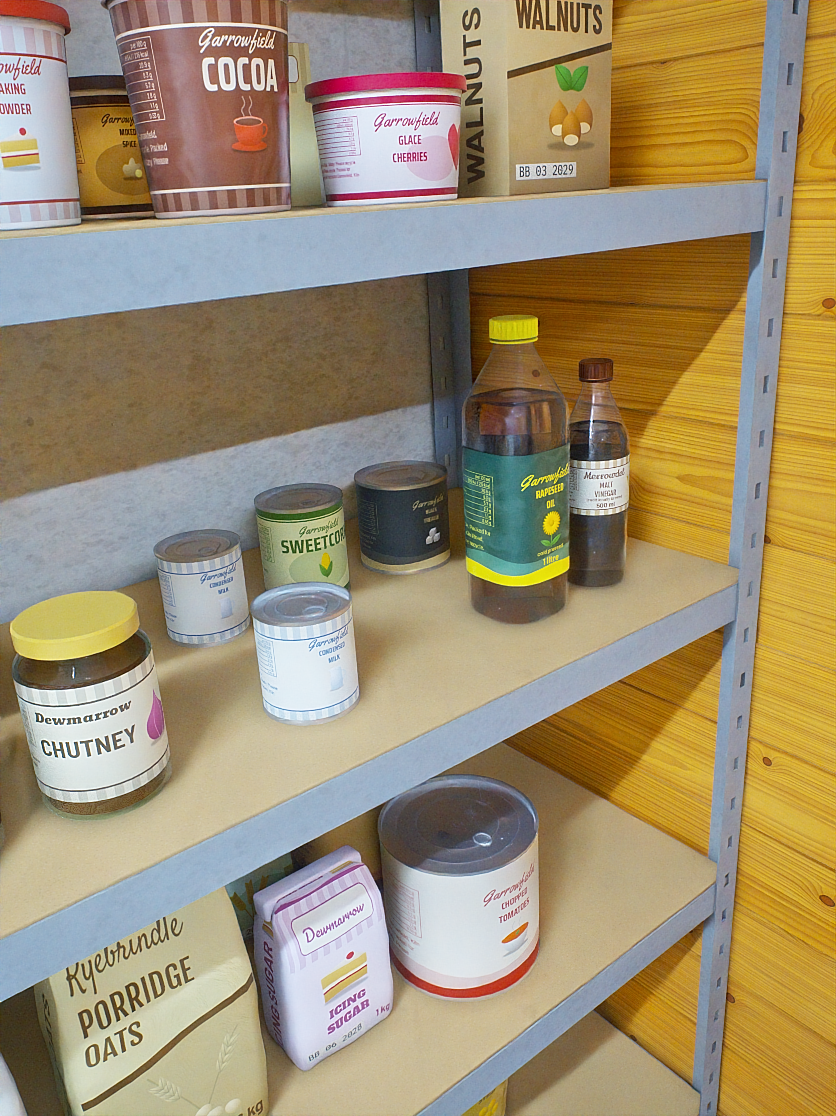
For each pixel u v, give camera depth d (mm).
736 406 921
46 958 541
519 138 716
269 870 990
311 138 836
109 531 978
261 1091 792
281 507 899
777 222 803
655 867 1076
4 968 526
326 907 825
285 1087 837
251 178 577
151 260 479
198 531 884
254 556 1054
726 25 827
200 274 497
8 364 875
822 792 964
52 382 904
